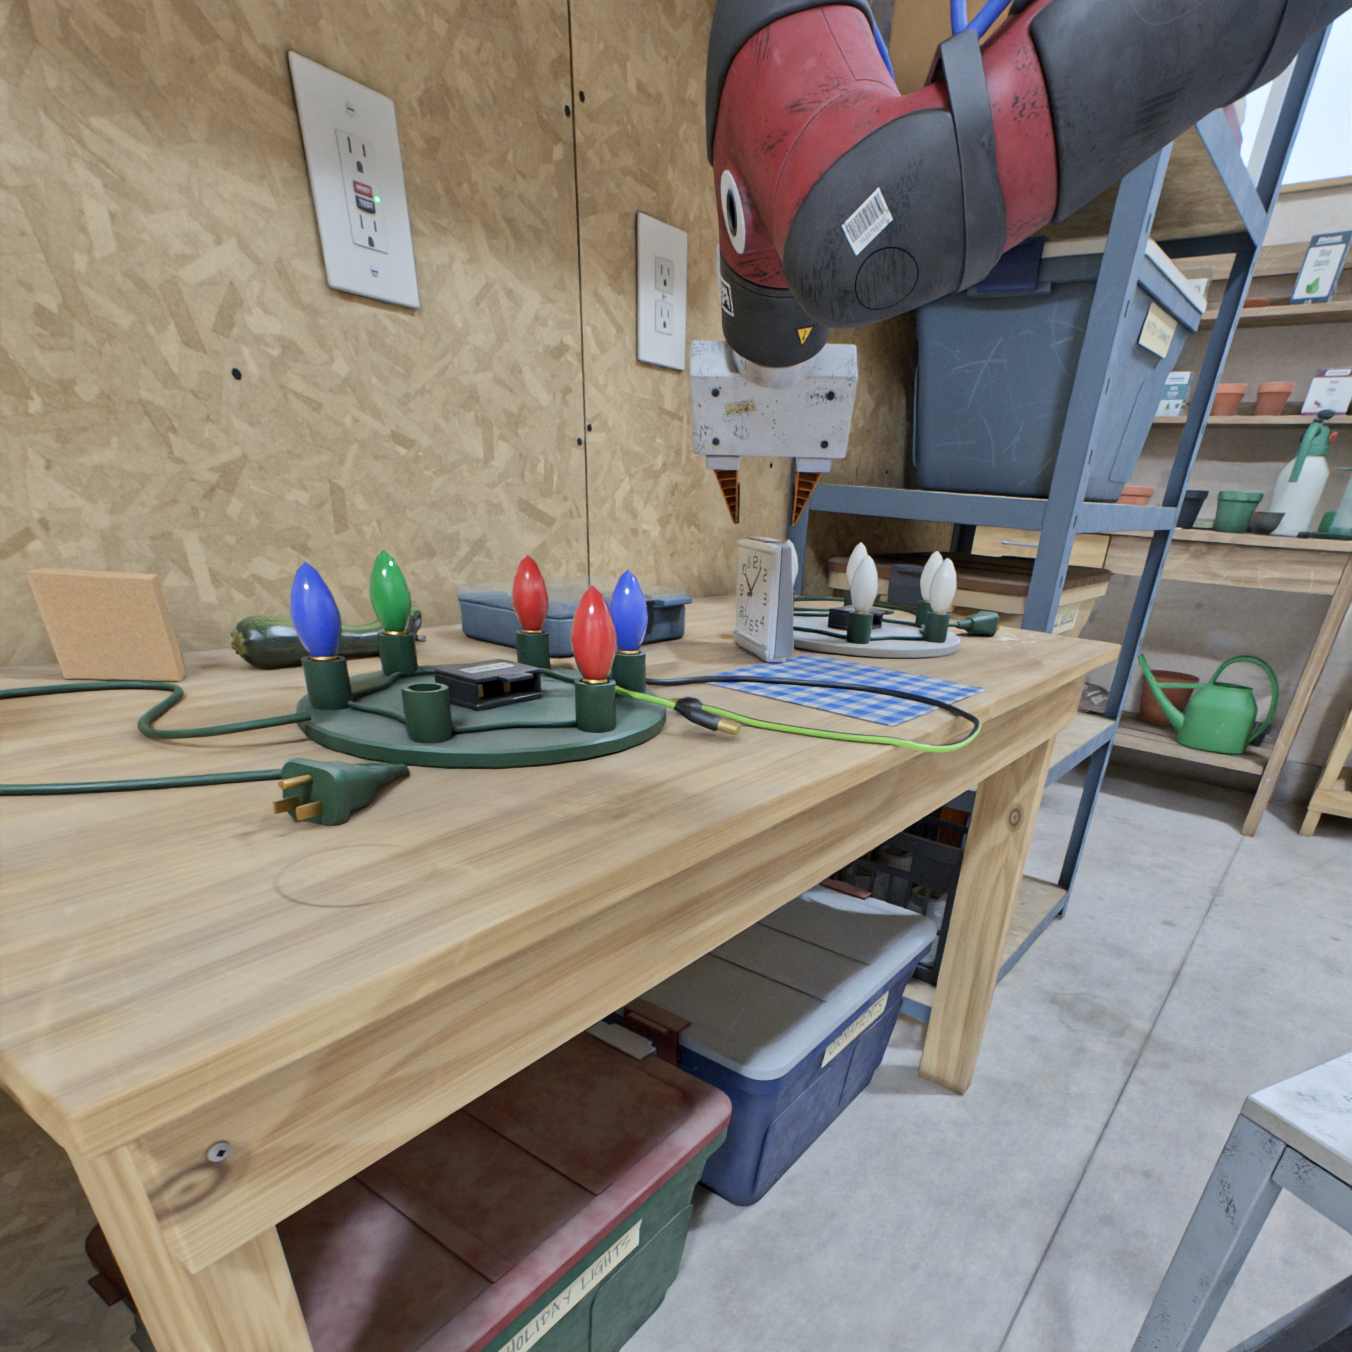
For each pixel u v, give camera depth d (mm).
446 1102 391
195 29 616
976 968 1368
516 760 505
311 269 711
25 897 331
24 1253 779
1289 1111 544
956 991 1406
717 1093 956
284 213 686
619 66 884
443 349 821
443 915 341
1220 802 3069
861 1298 1099
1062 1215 1253
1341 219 2553
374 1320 682
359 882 362
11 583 620
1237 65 391
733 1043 1042
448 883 367
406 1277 719
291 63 660
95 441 633
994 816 1253
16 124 561
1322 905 2313
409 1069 365
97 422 631
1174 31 375
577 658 523
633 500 1086
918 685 792
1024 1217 1241
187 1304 337
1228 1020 1759
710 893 524
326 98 683
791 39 436
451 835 413
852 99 417
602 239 927
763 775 527
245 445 710
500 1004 399
